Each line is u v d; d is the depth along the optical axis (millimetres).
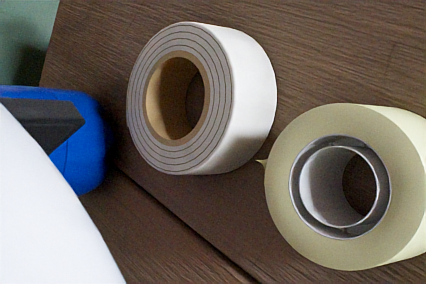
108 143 265
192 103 233
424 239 137
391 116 140
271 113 193
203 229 226
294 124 162
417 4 152
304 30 185
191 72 229
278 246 193
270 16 198
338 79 174
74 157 253
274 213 168
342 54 173
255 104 188
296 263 187
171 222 245
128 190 273
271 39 197
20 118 68
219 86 188
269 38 198
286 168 165
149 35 260
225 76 186
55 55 345
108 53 290
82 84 313
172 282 244
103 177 271
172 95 232
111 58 288
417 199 131
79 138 254
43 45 489
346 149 160
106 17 293
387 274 159
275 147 168
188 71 228
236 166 206
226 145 189
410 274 153
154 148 219
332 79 176
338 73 174
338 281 173
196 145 198
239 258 209
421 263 150
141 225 264
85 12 313
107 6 293
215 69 190
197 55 198
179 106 234
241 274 211
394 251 135
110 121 287
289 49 190
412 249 138
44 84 357
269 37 198
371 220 147
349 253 146
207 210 224
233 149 193
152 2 258
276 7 195
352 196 169
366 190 165
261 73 191
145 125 224
